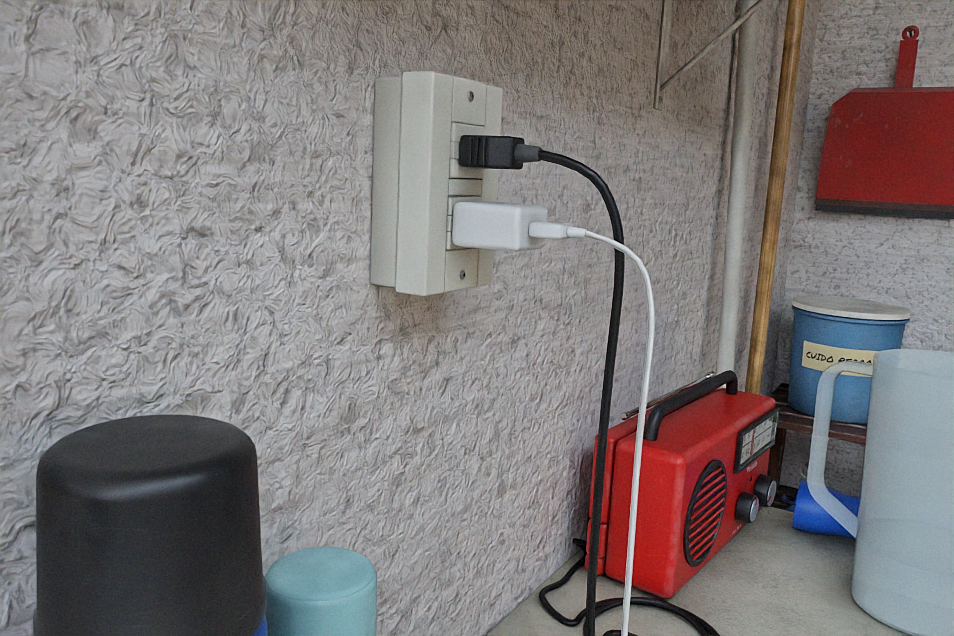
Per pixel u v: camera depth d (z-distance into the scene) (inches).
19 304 10.84
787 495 61.93
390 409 18.66
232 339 14.19
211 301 13.66
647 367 15.43
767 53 46.00
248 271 14.29
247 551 10.35
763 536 32.21
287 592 13.06
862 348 51.23
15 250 10.69
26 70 10.49
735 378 33.13
